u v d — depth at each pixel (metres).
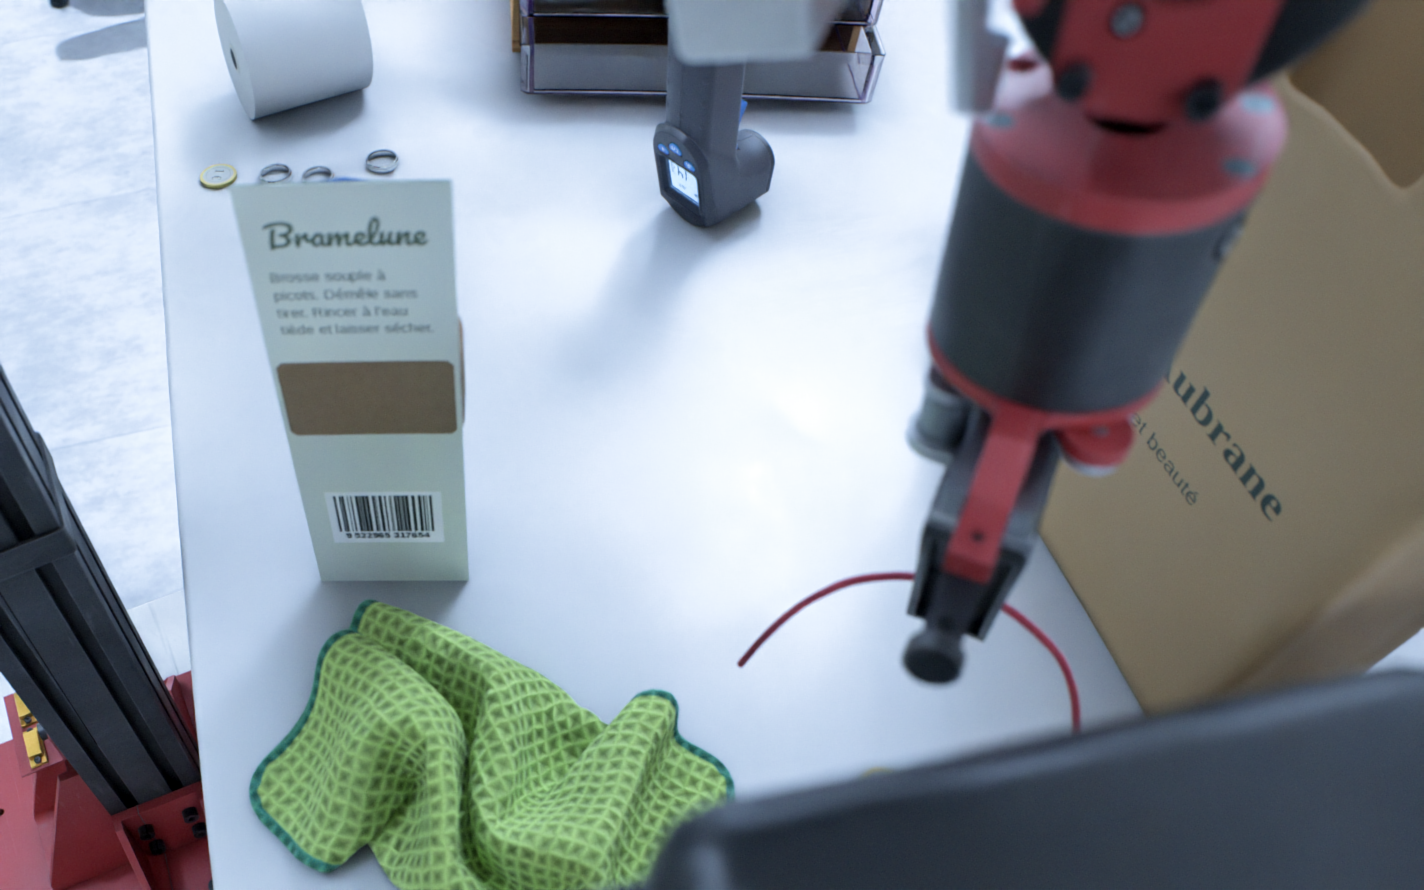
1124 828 0.121
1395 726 0.127
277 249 0.319
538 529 0.493
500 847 0.396
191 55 0.663
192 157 0.614
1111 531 0.446
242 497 0.501
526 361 0.538
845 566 0.487
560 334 0.547
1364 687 0.131
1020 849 0.120
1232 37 0.144
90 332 1.584
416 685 0.413
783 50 0.160
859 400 0.530
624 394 0.529
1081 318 0.192
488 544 0.490
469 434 0.517
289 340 0.353
